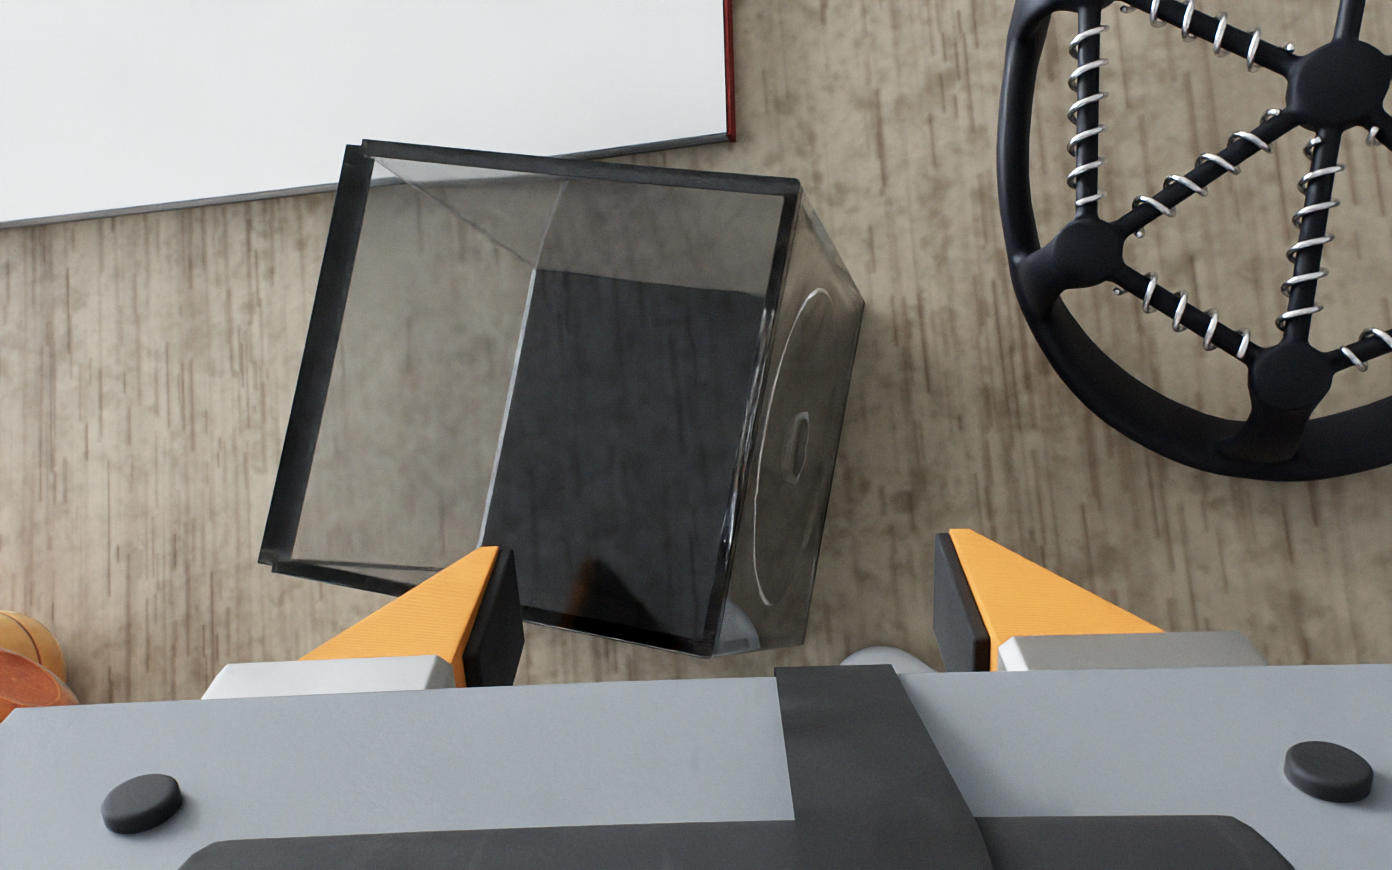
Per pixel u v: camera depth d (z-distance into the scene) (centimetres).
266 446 29.8
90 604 30.6
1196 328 20.1
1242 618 23.6
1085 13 20.6
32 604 31.0
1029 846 7.8
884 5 27.0
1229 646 13.3
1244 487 23.8
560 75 28.3
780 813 10.2
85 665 30.4
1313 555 23.4
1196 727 11.0
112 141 31.4
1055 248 20.6
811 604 25.8
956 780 10.5
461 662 14.9
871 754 9.3
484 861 7.9
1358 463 22.0
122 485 30.8
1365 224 23.9
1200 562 23.9
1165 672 11.8
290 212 30.4
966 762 10.7
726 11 27.4
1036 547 24.7
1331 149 19.6
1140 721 11.1
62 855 10.3
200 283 30.9
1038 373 25.1
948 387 25.6
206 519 30.0
